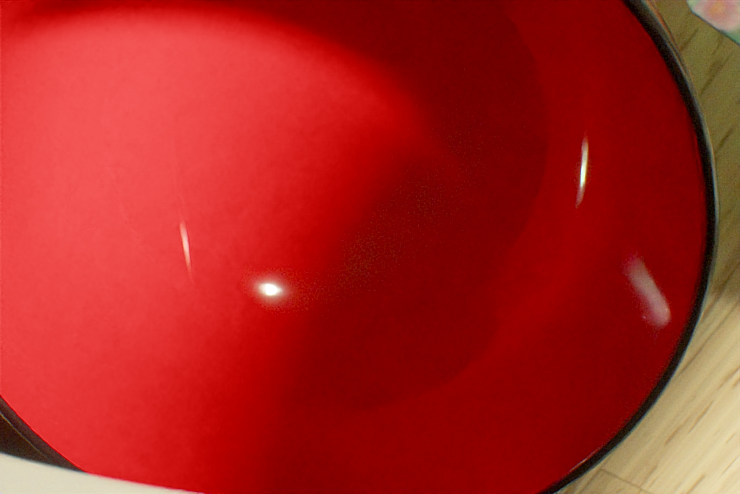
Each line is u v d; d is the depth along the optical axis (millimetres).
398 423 259
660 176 233
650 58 223
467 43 255
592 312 248
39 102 247
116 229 262
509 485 238
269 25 257
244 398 263
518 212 263
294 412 263
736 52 268
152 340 262
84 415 243
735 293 292
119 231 263
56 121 251
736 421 306
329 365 269
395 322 270
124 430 247
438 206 268
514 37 252
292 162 268
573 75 249
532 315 259
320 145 267
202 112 263
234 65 260
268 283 272
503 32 252
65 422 238
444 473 248
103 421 245
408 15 254
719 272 290
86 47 249
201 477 248
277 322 271
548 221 260
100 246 260
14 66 237
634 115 240
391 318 271
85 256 258
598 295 248
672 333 222
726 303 293
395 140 266
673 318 223
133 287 263
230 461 252
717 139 276
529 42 251
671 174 228
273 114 265
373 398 264
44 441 232
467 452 249
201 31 256
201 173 267
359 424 261
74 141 255
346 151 267
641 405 224
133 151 262
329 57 260
